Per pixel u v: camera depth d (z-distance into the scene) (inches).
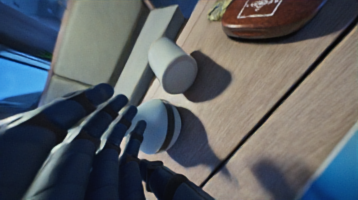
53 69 27.77
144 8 33.20
